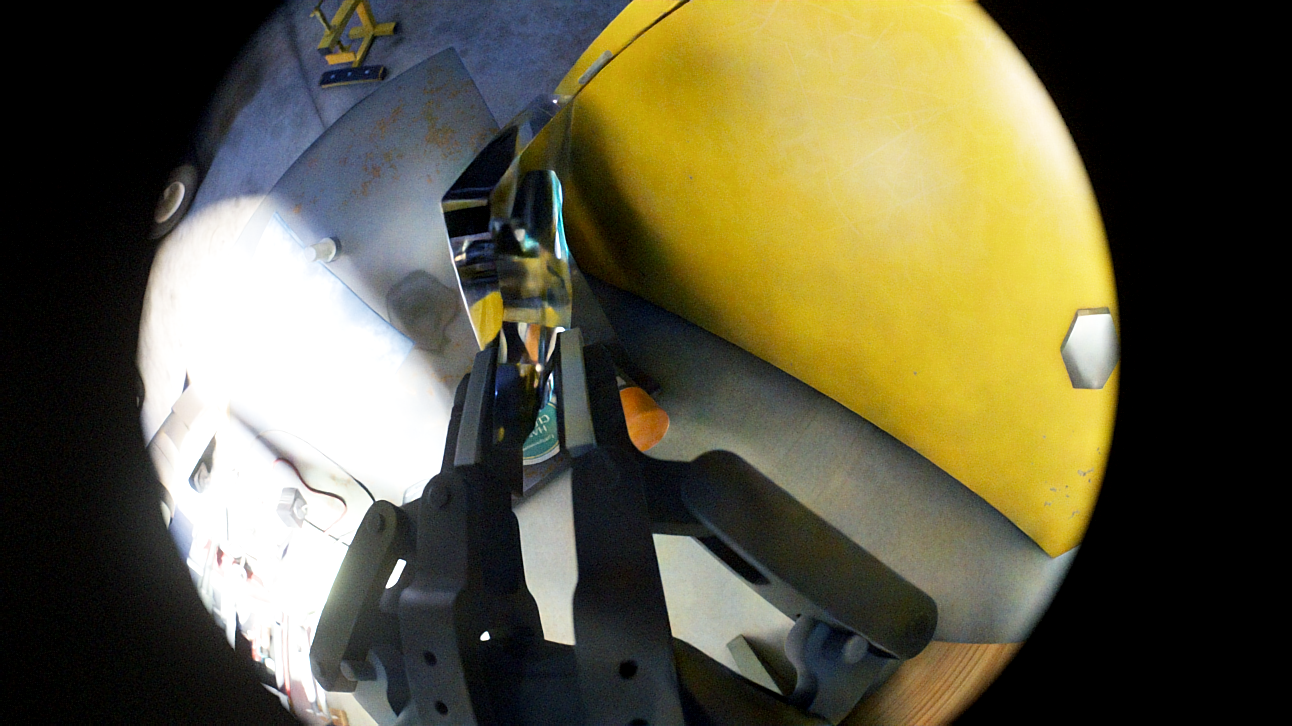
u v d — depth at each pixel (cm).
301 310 21.8
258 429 19.7
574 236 84.2
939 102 5.2
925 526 16.1
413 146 23.2
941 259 11.5
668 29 15.3
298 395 24.4
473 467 5.1
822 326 27.1
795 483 28.5
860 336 22.9
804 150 16.4
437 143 24.7
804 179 18.3
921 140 8.1
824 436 30.6
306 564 20.2
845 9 5.0
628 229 52.1
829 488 25.9
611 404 6.2
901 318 17.4
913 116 7.4
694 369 49.1
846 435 29.1
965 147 5.5
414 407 36.2
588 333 46.6
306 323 22.8
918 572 13.3
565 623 25.4
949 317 12.8
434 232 29.4
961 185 7.3
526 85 83.9
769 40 10.9
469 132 26.0
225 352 13.4
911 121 7.8
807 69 10.9
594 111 33.2
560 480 43.3
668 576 26.8
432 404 37.6
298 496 25.4
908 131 8.5
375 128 19.2
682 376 49.1
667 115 24.8
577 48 83.1
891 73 6.5
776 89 14.1
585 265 95.9
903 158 10.1
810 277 24.7
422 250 29.5
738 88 16.4
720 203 28.8
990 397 10.5
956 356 13.2
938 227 10.6
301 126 38.6
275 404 21.8
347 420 30.4
